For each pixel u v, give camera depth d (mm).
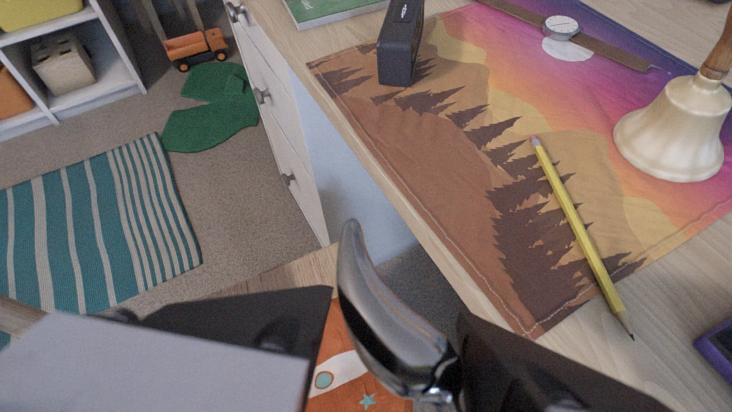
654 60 428
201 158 1438
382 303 122
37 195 1371
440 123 390
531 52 446
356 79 435
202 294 1135
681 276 289
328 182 824
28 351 62
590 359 260
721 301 277
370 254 1096
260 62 805
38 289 1163
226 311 92
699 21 465
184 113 1573
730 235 305
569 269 296
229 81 1654
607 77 416
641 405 84
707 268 291
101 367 62
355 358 512
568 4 498
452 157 364
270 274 637
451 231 320
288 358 70
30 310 483
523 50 449
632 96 397
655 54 433
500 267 300
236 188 1349
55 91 1564
